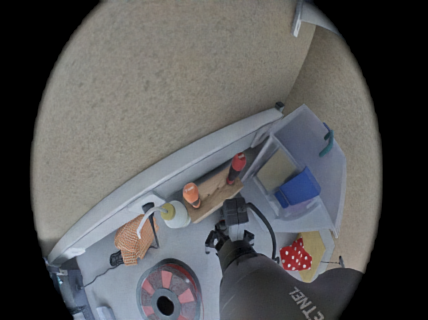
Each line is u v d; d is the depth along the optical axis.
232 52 0.129
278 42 0.126
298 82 0.253
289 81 0.252
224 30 0.095
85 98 0.063
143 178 0.213
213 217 0.313
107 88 0.079
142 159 0.204
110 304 0.162
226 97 0.205
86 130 0.088
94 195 0.170
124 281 0.217
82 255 0.215
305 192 0.108
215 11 0.069
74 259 0.189
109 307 0.148
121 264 0.240
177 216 0.208
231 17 0.080
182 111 0.178
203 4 0.058
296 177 0.116
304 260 0.219
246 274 0.080
